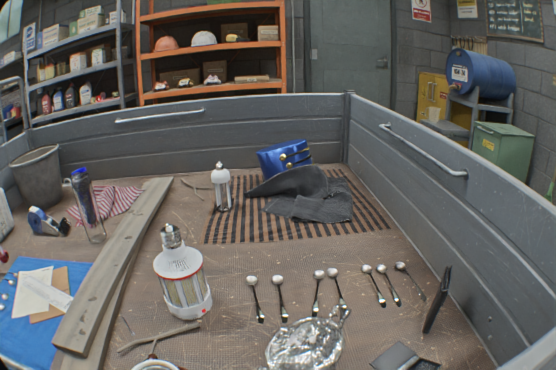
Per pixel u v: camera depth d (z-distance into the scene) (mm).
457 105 2279
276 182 1057
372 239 835
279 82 2316
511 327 368
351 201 1006
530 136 1615
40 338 428
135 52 2368
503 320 396
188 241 843
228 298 638
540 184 1691
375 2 2448
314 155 1371
